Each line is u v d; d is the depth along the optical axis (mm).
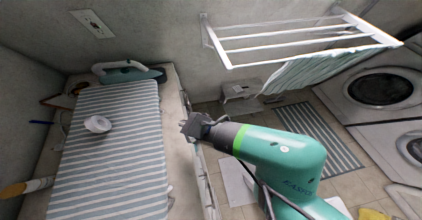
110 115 417
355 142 1313
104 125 379
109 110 427
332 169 1180
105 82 551
